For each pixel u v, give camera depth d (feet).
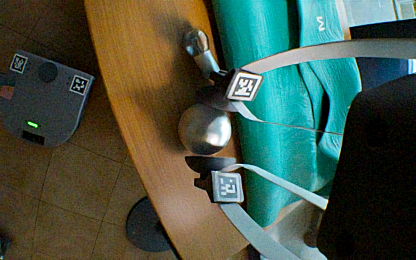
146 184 0.543
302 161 0.775
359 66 1.877
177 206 0.601
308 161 0.774
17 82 1.584
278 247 0.244
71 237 2.526
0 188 1.891
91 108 2.530
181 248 0.632
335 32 0.851
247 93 0.396
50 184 2.324
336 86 0.864
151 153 0.539
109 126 2.694
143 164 0.532
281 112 0.698
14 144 1.993
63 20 2.097
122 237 2.973
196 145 0.475
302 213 5.608
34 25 1.890
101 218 2.768
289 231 5.426
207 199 0.653
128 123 0.498
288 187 0.229
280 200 0.723
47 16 1.960
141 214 3.022
